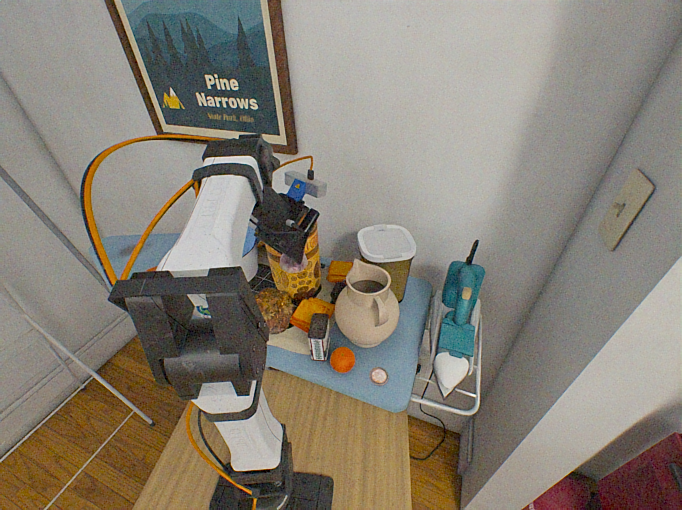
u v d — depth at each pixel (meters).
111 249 0.994
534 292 0.797
